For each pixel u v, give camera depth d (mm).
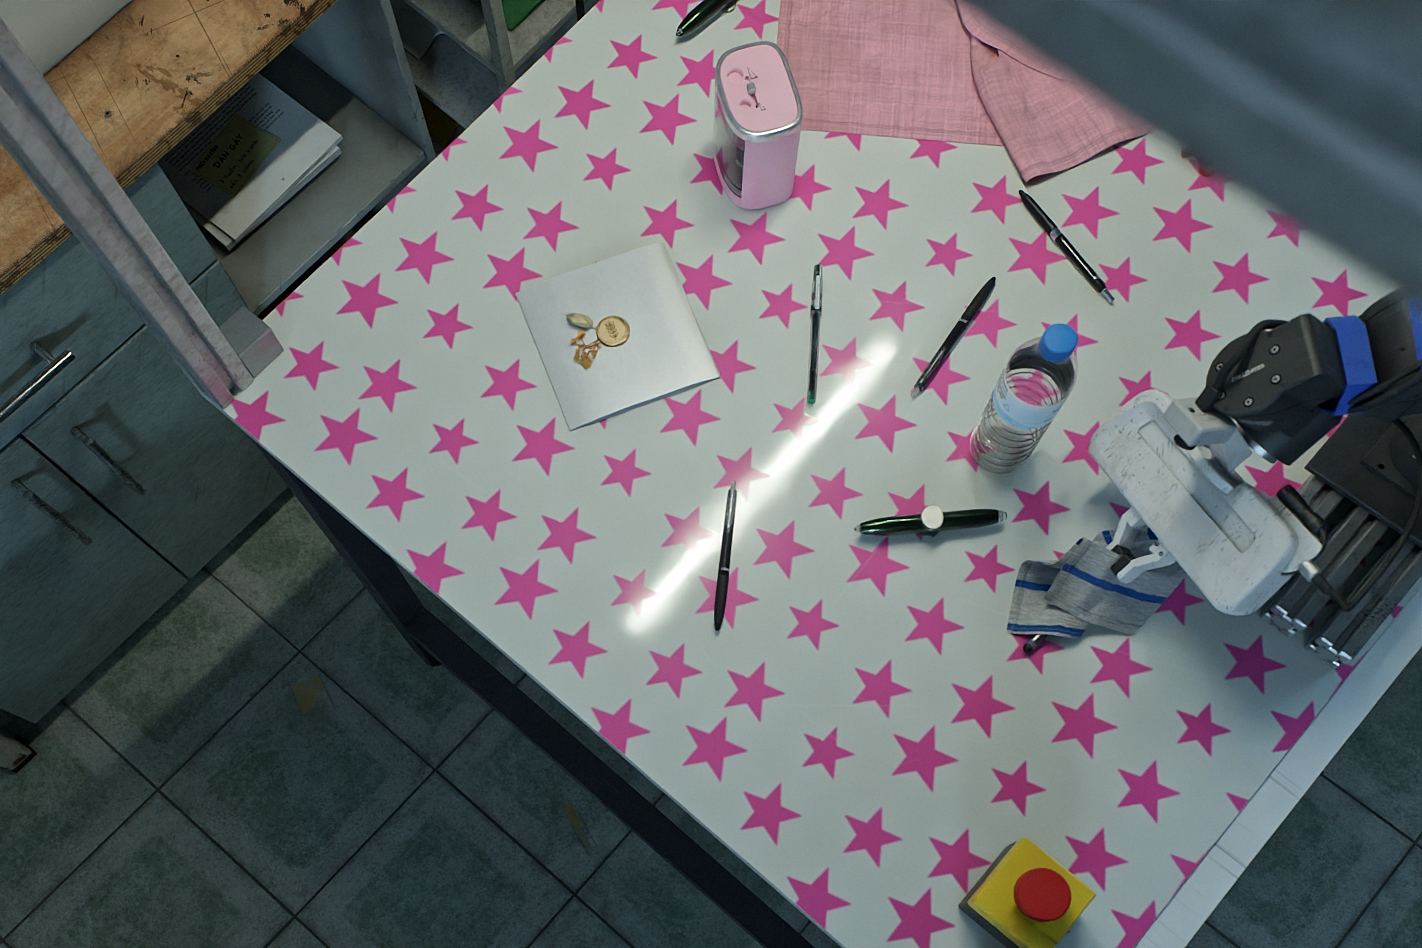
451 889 1806
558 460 1073
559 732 1640
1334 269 1112
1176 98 154
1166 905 971
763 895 1799
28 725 1878
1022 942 909
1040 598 1032
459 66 1688
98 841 1831
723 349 1100
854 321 1105
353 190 1651
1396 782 1836
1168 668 1018
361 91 1664
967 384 1088
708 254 1125
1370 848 1811
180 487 1691
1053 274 1115
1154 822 984
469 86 1680
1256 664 1018
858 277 1117
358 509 1062
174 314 977
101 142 1269
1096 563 991
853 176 1144
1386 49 143
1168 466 956
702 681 1019
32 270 1272
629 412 1084
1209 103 151
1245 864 978
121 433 1530
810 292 1113
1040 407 943
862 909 968
